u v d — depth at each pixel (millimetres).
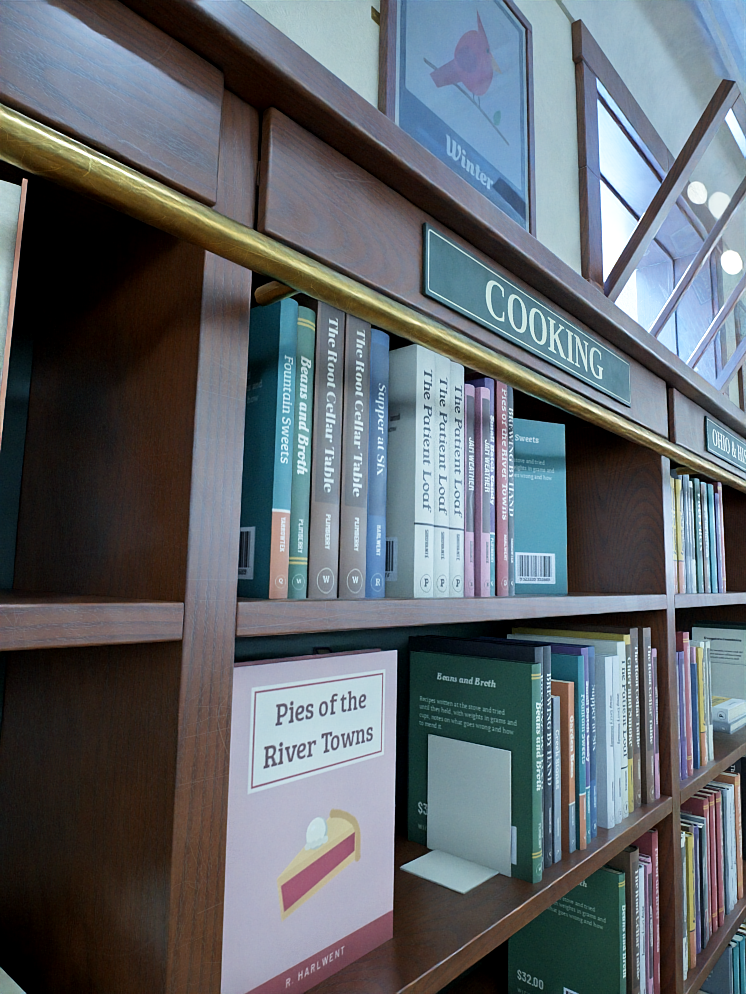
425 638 889
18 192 358
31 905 509
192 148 419
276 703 523
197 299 435
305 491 532
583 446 1196
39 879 504
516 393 990
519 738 755
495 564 743
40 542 568
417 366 646
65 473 548
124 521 470
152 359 468
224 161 452
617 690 936
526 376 611
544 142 1548
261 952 495
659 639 1071
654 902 1002
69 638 352
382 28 1087
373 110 516
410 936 611
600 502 1163
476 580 708
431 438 651
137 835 416
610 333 900
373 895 593
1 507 596
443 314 619
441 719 829
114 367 507
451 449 690
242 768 494
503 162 1358
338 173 522
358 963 566
